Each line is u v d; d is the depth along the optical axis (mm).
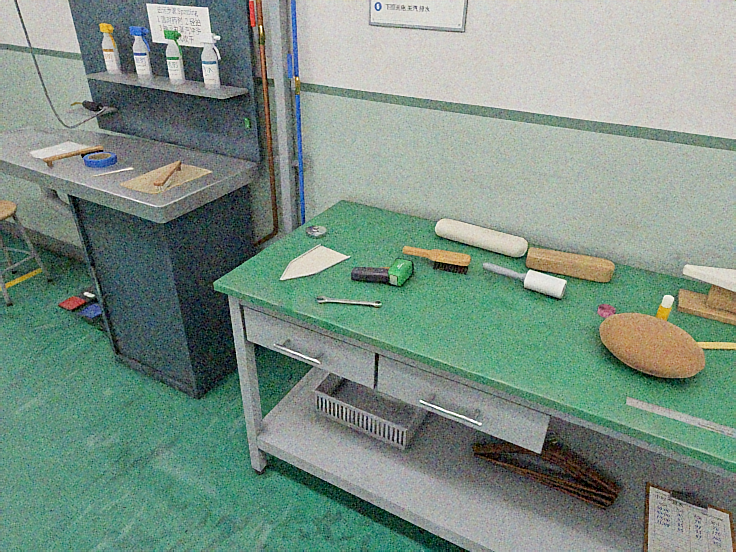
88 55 2196
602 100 1426
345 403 1734
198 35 1878
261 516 1714
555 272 1514
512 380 1122
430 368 1231
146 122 2209
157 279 1944
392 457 1683
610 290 1446
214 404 2144
